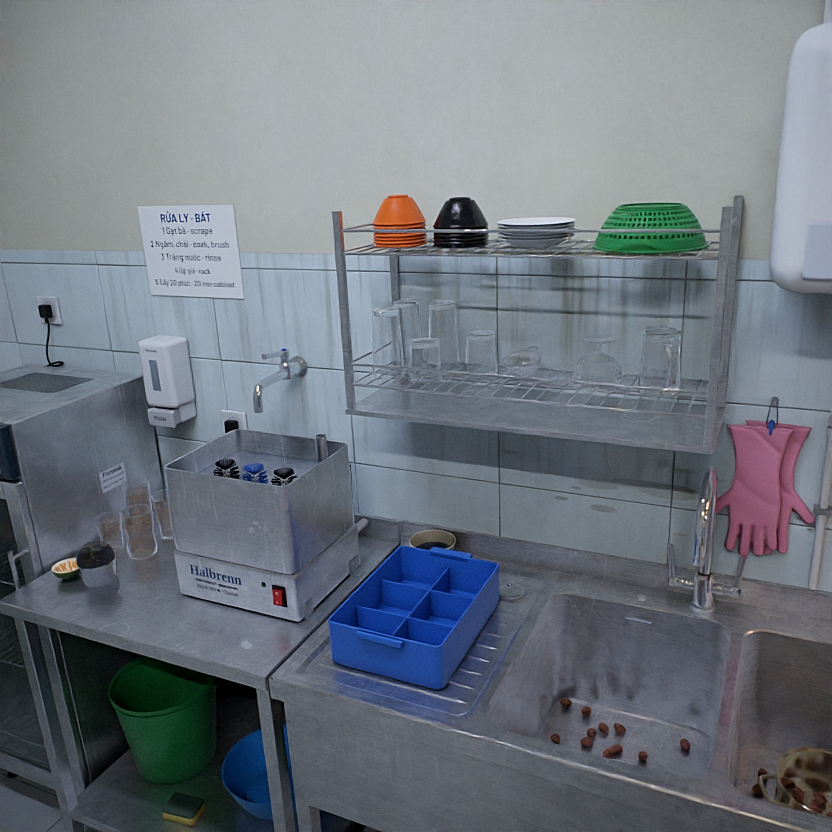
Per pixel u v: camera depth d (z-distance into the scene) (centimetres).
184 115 196.6
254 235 198.8
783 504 162.1
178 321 218.3
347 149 180.7
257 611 177.2
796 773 156.3
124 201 213.2
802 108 116.0
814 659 160.6
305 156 185.8
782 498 161.9
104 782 218.8
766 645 164.0
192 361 220.8
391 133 175.0
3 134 224.4
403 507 205.4
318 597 179.0
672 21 145.2
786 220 121.7
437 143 171.3
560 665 185.2
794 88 116.5
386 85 172.1
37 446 196.2
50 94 212.6
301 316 200.4
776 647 163.3
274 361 208.5
